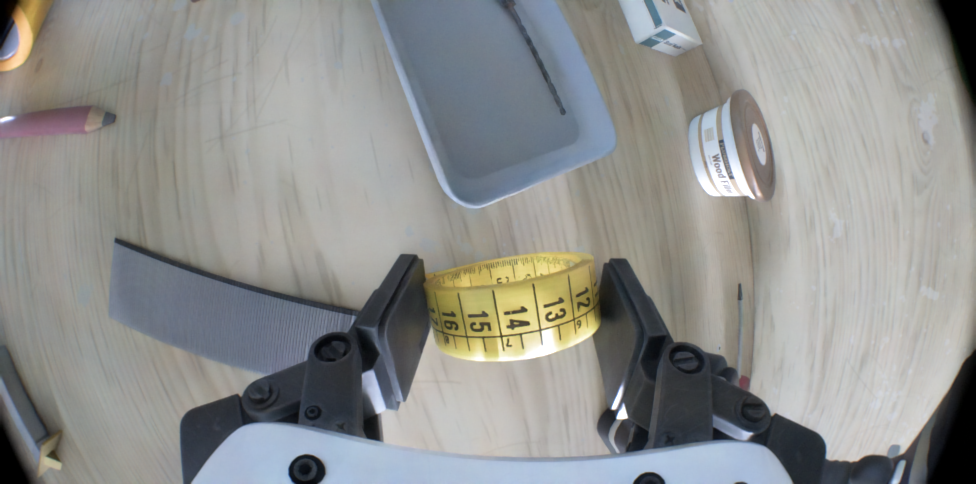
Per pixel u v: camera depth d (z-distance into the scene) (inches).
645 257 7.40
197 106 3.73
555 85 6.39
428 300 3.89
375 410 2.92
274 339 4.15
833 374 6.74
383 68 5.08
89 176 2.66
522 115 6.00
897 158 3.70
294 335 4.30
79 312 2.40
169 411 3.17
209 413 2.03
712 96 9.98
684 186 8.36
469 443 5.35
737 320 9.96
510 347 3.20
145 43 3.07
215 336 3.75
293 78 4.45
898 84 2.79
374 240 4.93
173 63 3.44
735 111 6.68
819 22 5.02
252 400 2.21
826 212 7.13
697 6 9.50
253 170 4.19
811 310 8.06
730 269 9.62
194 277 3.67
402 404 4.93
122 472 2.19
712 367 5.58
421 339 4.09
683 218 8.24
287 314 4.28
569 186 6.50
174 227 3.57
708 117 7.94
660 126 8.05
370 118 4.98
